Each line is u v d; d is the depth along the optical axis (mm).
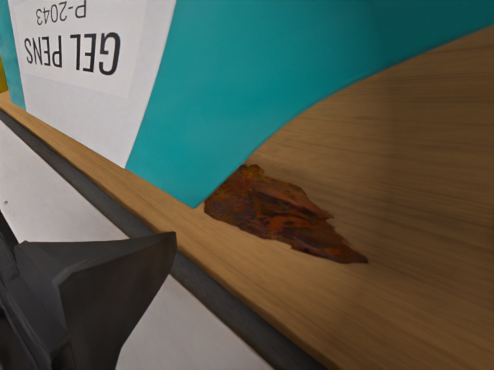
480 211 55
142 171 84
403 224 61
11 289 54
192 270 151
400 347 78
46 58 111
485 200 54
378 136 56
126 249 53
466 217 56
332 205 67
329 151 62
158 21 50
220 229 112
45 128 311
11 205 184
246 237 97
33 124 350
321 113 60
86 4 69
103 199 244
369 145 57
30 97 158
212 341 80
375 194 61
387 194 60
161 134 67
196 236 133
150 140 73
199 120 52
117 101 80
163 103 61
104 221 155
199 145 55
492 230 56
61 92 115
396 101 52
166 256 60
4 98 435
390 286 70
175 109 58
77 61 90
